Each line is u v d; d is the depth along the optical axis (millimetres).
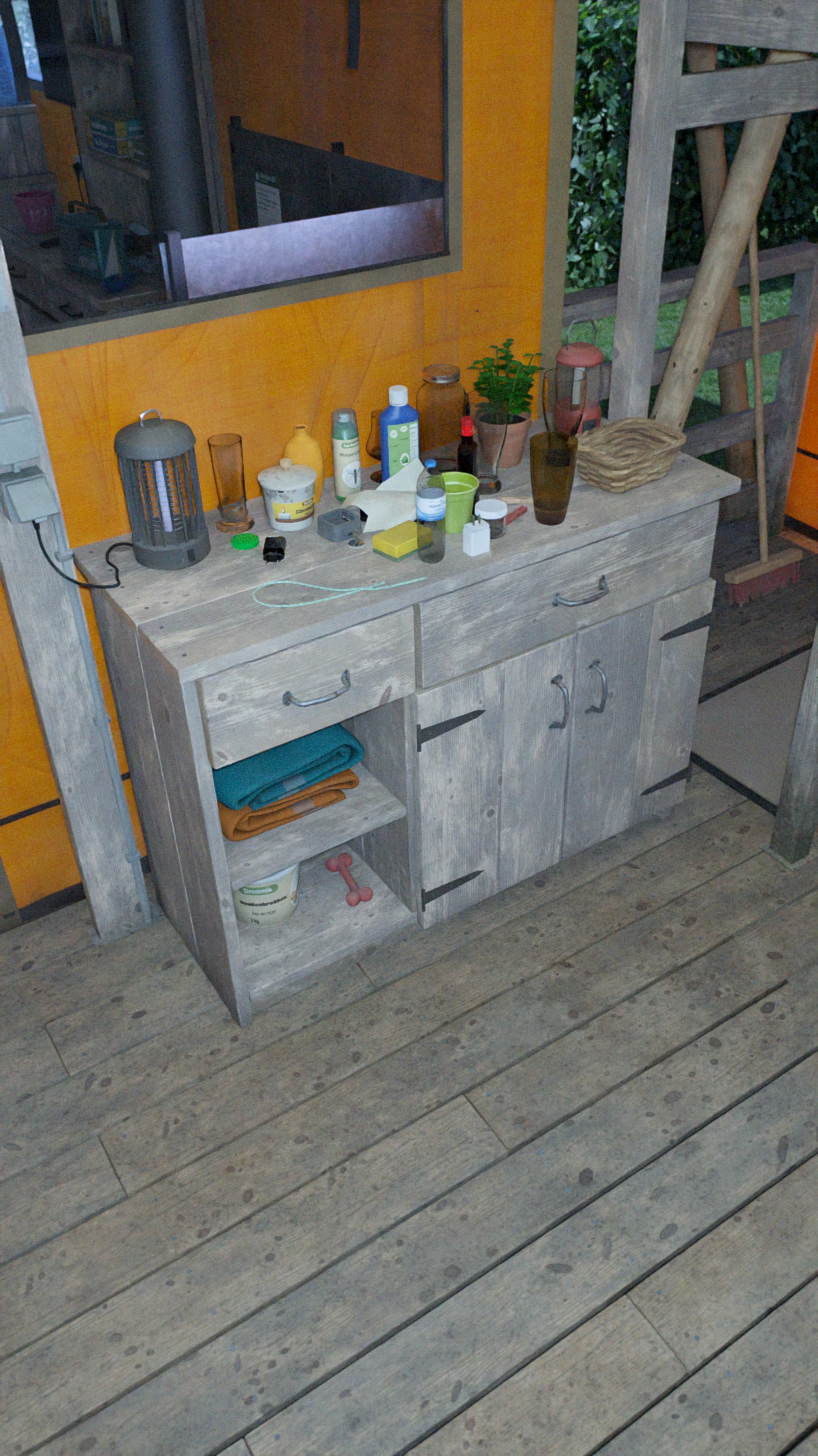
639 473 2132
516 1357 1724
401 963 2372
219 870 1997
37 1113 2096
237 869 2064
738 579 3466
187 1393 1693
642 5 2123
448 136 2146
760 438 3381
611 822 2550
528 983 2320
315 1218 1914
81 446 2046
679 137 6019
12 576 1931
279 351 2172
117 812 2297
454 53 2073
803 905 2481
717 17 2066
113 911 2419
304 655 1825
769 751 2913
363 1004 2286
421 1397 1681
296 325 2165
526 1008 2268
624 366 2492
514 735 2215
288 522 2040
